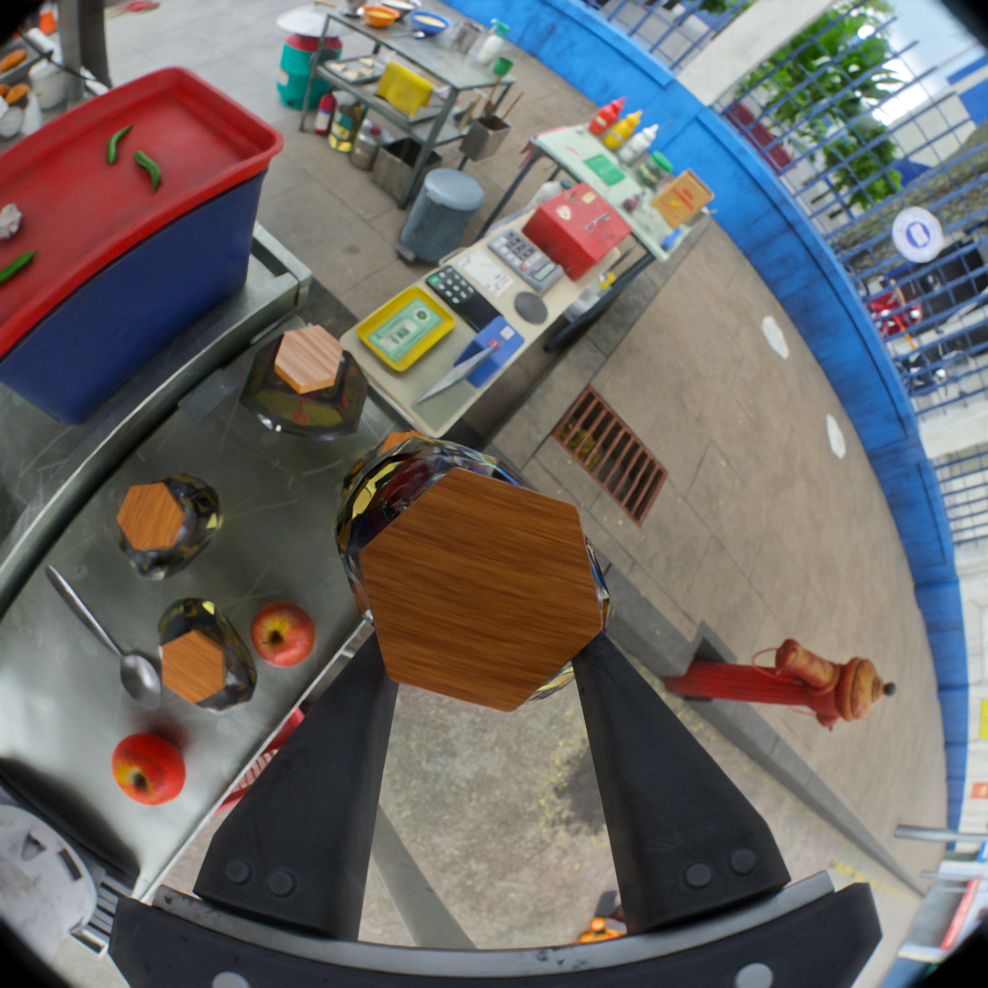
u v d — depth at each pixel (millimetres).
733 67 1697
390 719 93
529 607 90
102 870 185
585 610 90
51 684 252
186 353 349
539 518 92
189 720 316
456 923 176
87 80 296
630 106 2341
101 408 312
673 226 1340
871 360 2584
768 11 1223
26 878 102
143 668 306
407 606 88
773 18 1246
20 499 254
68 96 267
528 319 835
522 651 88
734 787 57
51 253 176
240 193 266
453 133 1485
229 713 337
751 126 2056
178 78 224
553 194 1562
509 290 841
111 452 323
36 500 254
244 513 391
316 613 401
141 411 327
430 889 216
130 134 212
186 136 237
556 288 904
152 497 262
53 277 177
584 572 91
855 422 3038
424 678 86
